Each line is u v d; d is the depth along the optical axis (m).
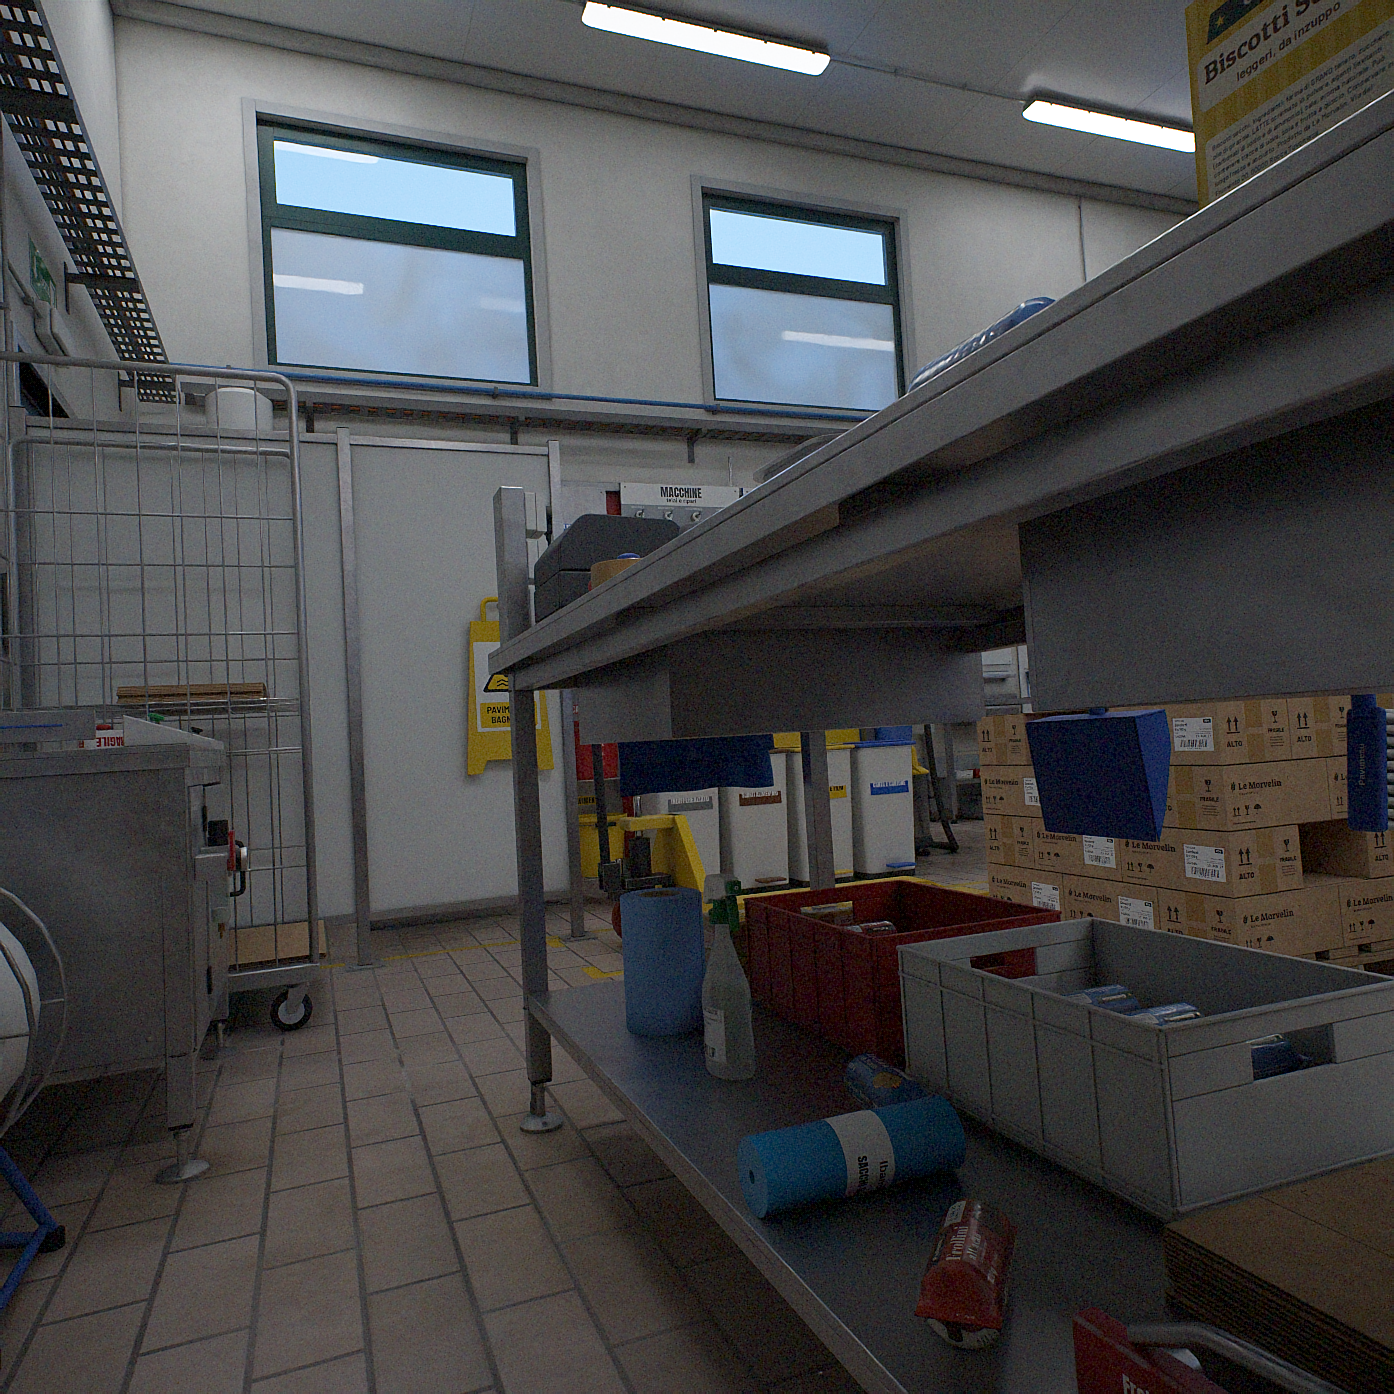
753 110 6.928
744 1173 0.930
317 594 3.315
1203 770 2.124
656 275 6.756
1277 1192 0.787
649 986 1.483
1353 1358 0.614
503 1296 1.248
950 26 6.237
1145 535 0.595
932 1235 0.857
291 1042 2.442
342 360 6.054
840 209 7.329
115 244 3.891
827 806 2.035
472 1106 1.919
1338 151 0.327
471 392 6.230
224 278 5.773
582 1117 1.827
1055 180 7.991
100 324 4.791
